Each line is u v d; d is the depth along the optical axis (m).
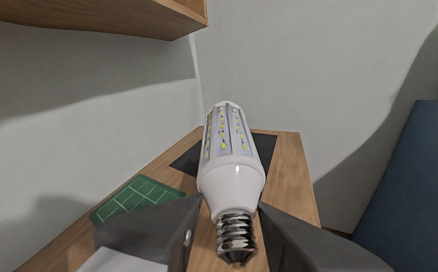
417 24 0.324
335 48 0.453
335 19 0.419
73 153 0.294
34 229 0.227
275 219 0.058
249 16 0.546
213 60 0.704
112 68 0.363
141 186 0.379
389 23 0.353
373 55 0.404
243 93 0.699
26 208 0.217
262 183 0.094
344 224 0.701
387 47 0.377
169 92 0.582
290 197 0.283
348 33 0.417
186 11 0.350
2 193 0.191
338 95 0.505
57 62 0.249
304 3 0.443
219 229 0.071
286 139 0.509
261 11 0.518
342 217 0.692
